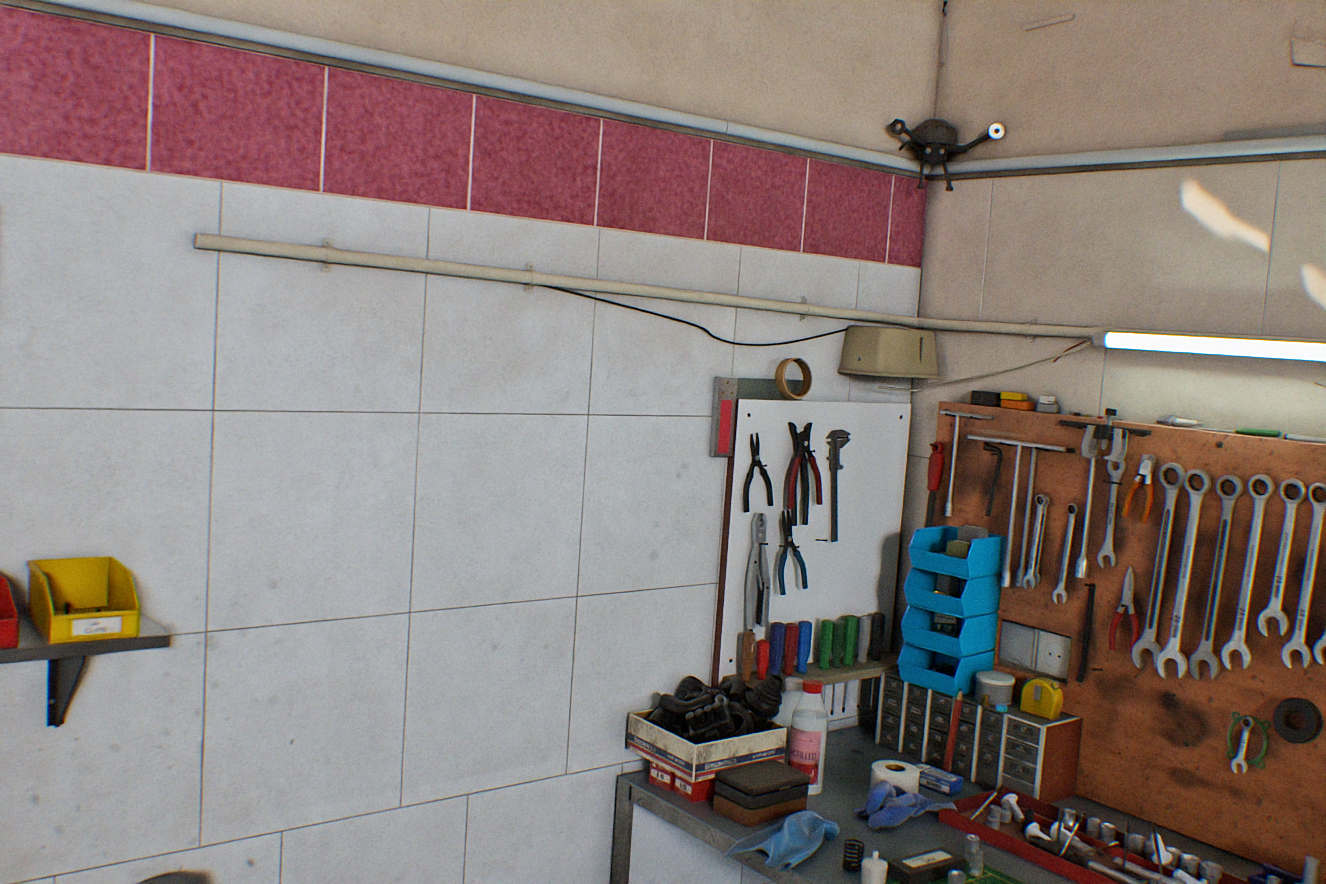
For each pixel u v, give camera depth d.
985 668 2.537
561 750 2.284
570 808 2.312
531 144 2.100
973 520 2.596
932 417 2.718
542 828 2.278
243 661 1.894
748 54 2.383
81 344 1.701
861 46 2.565
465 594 2.121
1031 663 2.507
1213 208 2.216
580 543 2.258
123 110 1.699
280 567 1.913
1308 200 2.085
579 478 2.239
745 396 2.450
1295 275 2.104
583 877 2.350
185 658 1.839
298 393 1.899
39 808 1.735
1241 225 2.176
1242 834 2.148
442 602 2.095
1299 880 1.989
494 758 2.196
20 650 1.530
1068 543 2.405
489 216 2.066
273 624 1.917
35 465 1.682
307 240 1.880
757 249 2.438
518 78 2.054
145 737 1.815
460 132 2.016
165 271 1.758
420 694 2.090
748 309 2.441
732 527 2.454
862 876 1.916
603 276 2.221
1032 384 2.517
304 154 1.862
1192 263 2.248
